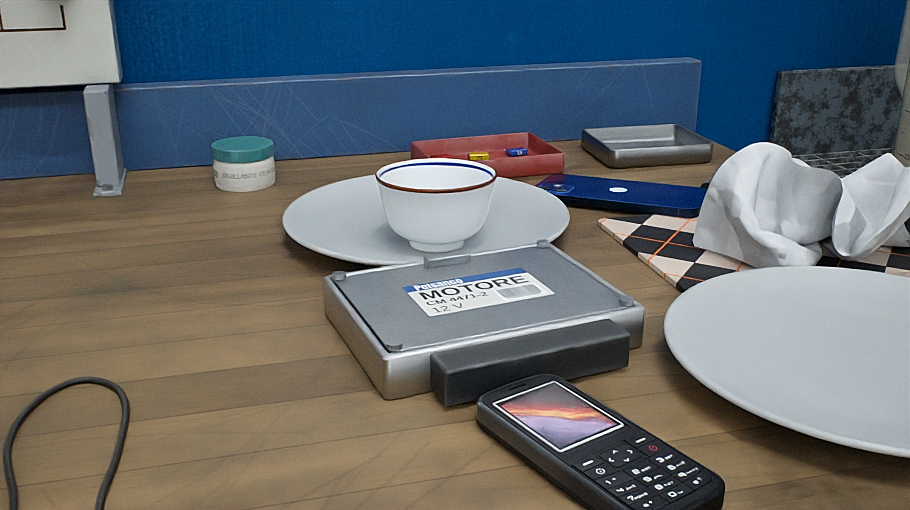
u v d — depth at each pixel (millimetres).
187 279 626
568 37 976
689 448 433
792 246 607
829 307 562
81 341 538
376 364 477
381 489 403
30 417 459
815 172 594
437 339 484
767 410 427
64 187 827
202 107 872
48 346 532
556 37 972
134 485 406
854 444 402
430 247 650
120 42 860
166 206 776
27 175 852
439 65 949
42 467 419
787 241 608
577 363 486
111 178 815
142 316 571
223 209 768
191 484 407
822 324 541
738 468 418
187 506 392
